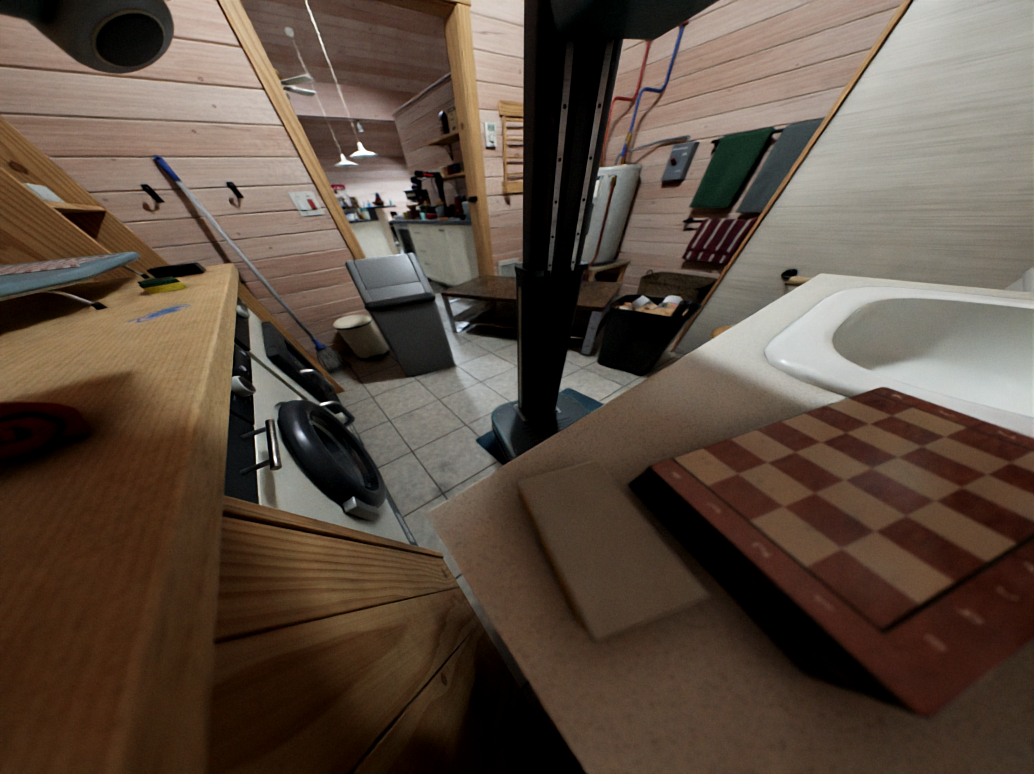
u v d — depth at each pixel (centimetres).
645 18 26.3
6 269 58.1
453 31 126.4
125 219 107.8
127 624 10.2
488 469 106.1
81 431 19.2
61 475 16.7
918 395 23.7
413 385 159.4
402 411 139.8
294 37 347.0
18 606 10.9
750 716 10.7
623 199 192.3
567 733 10.7
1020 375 38.3
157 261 116.5
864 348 48.1
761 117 144.2
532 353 69.8
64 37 18.0
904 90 73.2
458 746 26.7
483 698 39.0
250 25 94.9
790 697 11.1
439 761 23.1
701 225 183.5
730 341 35.8
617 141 197.9
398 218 325.9
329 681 19.2
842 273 100.2
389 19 359.6
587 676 11.9
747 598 12.8
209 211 118.7
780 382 28.0
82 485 16.0
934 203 79.3
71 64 83.5
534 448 22.9
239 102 104.7
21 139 84.2
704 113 158.4
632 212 218.4
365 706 20.4
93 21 17.8
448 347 158.2
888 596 10.5
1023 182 69.0
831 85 124.4
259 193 123.5
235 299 60.5
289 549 24.9
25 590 11.4
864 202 88.0
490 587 14.9
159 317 44.4
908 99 73.5
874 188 85.1
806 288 50.5
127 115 93.9
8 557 12.6
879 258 92.2
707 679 11.6
